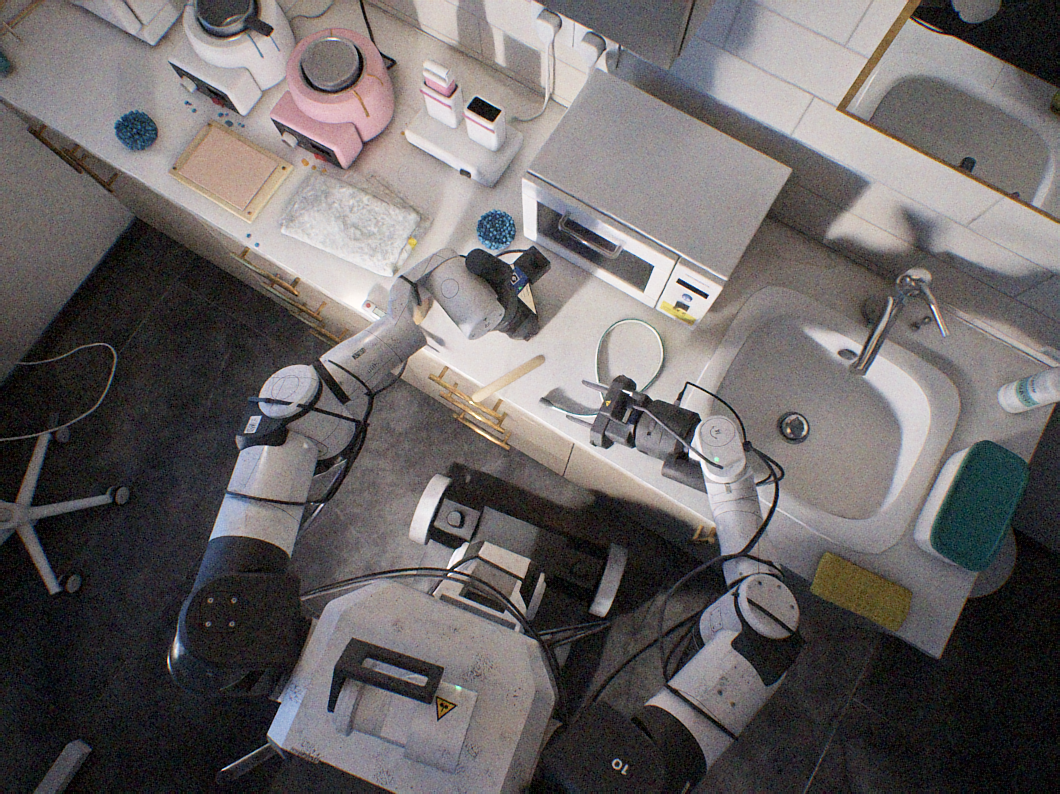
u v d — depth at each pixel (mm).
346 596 729
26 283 1973
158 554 2033
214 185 1309
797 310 1255
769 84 1026
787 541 1171
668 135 1099
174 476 2084
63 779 1844
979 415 1217
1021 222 991
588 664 1958
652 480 1195
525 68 1322
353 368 885
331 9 1413
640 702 1935
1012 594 1992
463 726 569
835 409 1352
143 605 2001
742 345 1269
